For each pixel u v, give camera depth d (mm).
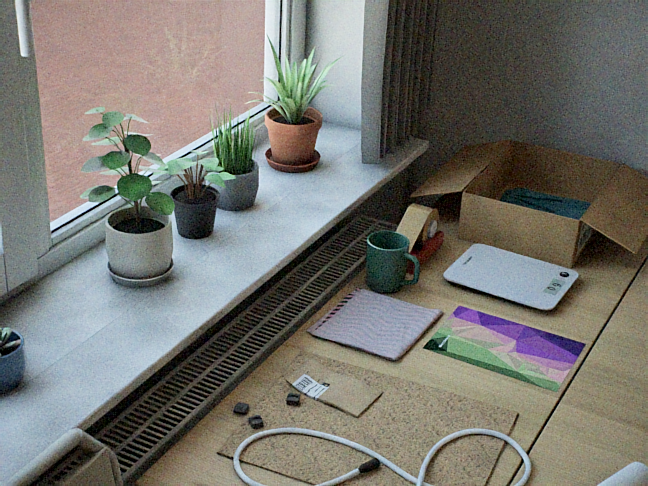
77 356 1606
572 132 2444
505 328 1962
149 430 1701
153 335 1662
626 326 1987
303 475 1584
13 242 1685
